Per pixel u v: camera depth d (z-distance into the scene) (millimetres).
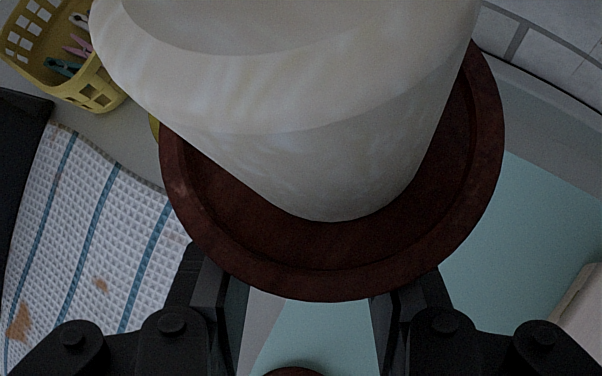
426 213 85
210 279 87
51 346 65
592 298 234
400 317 80
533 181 295
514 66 269
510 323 278
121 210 338
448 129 87
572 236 282
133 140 351
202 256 101
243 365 302
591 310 233
